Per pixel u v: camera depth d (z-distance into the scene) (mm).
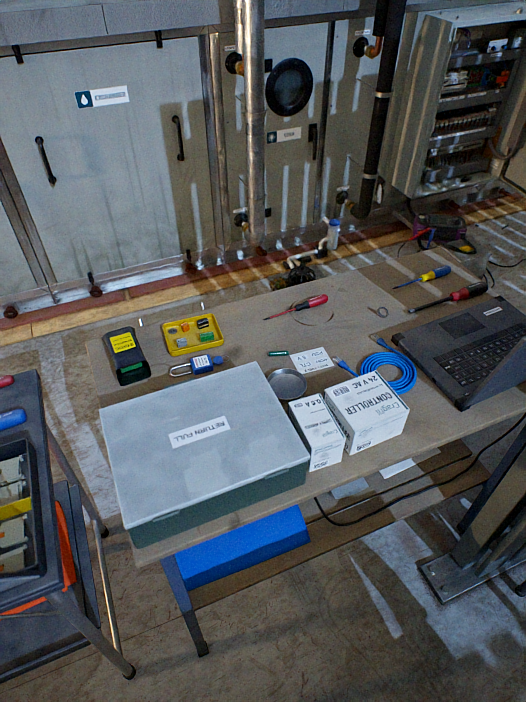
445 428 898
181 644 1331
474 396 876
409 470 1373
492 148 2623
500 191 3053
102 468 1729
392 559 1490
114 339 999
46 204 2012
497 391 922
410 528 1559
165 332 1087
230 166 2223
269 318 1118
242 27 1707
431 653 1309
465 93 2389
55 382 2026
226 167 2218
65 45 1676
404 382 968
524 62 2364
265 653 1313
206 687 1260
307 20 1931
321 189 2509
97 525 1445
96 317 2303
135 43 1754
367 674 1276
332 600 1407
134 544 731
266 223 2517
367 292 1191
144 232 2276
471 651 1312
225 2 1735
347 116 2286
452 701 1233
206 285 2474
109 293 2413
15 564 739
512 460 1226
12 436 919
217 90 1975
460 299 1168
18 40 1578
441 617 1372
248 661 1300
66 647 997
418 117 2325
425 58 2176
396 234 2804
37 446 902
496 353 1008
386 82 1976
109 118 1887
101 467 1732
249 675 1277
